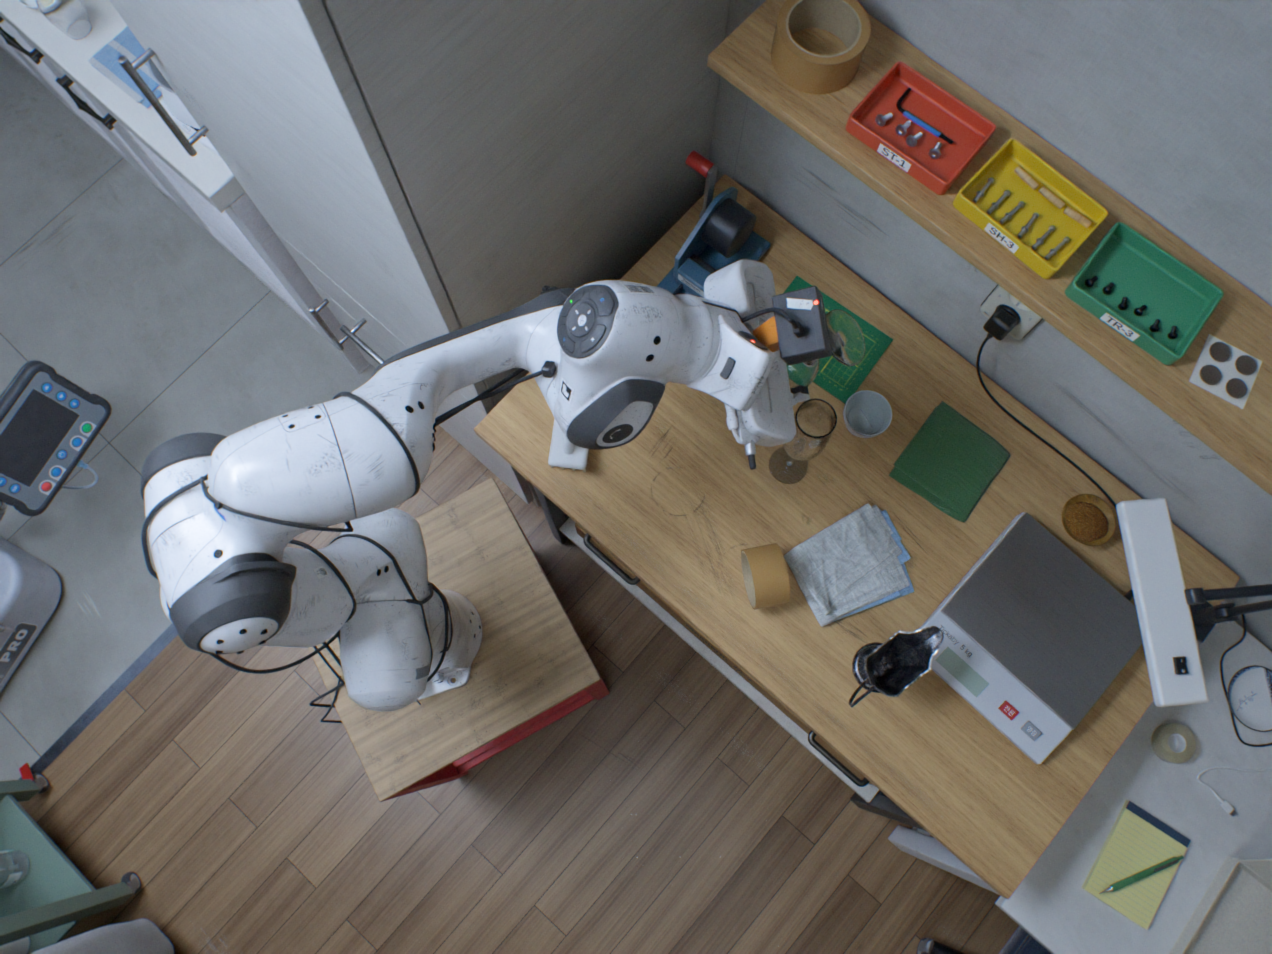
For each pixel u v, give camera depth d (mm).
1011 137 996
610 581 2182
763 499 1358
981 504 1358
